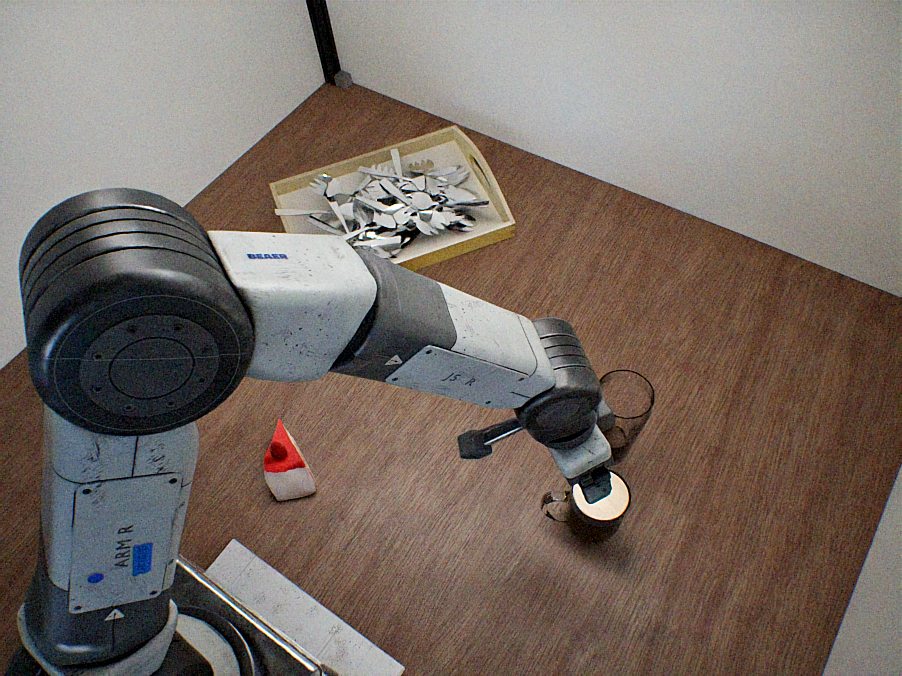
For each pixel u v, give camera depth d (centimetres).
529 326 51.6
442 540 98.6
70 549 38.2
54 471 35.3
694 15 99.5
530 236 128.2
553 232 128.3
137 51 114.8
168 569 43.4
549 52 119.2
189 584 72.6
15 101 101.9
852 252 113.7
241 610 70.9
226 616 70.5
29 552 102.3
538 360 49.3
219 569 97.3
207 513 103.6
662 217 128.2
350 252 39.0
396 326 39.4
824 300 115.6
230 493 105.1
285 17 138.6
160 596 44.5
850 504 96.9
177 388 33.3
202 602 71.4
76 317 28.7
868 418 103.7
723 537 95.9
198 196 140.6
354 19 141.1
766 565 93.4
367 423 109.7
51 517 37.5
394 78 147.4
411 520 100.6
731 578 92.9
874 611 80.9
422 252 123.5
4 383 119.3
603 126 124.4
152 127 124.3
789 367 109.4
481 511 100.5
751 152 110.9
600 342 114.5
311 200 136.5
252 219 136.0
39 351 29.1
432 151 141.5
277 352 36.5
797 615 89.7
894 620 74.9
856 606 86.9
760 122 106.0
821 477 99.4
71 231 31.8
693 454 102.8
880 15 86.3
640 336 114.6
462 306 45.8
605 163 130.7
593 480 66.1
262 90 142.6
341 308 36.6
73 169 115.0
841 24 89.3
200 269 31.6
